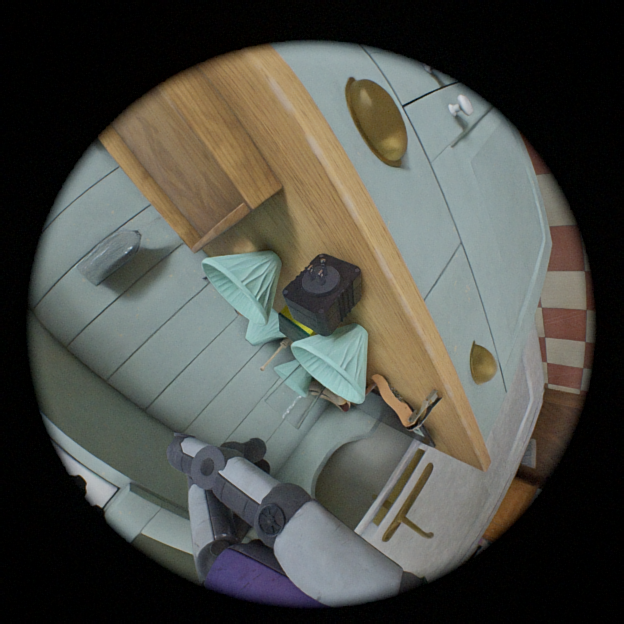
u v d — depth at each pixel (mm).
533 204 570
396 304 253
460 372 368
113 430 354
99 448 286
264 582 102
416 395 389
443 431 427
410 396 408
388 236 223
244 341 636
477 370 384
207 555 119
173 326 543
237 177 203
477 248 371
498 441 927
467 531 885
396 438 1081
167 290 530
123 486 283
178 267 538
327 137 179
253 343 563
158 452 414
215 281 357
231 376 625
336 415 757
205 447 169
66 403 298
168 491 333
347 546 114
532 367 1069
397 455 1100
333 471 890
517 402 1018
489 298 409
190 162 285
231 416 633
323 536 118
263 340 568
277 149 198
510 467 1041
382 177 244
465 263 351
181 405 564
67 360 400
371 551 115
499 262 435
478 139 377
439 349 286
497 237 420
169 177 359
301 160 192
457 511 788
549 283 890
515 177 482
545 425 1500
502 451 973
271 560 116
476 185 368
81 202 419
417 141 273
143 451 376
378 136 222
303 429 760
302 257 305
